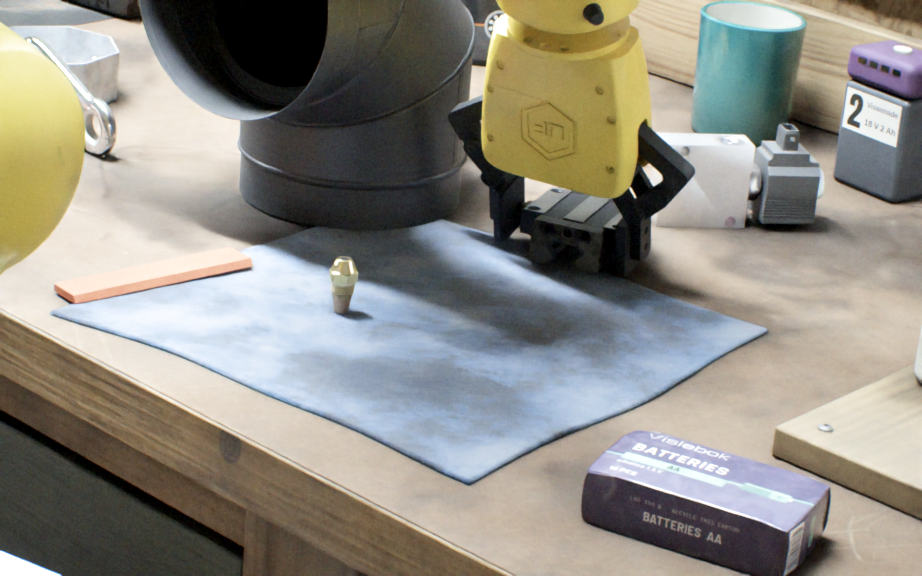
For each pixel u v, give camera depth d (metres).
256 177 1.541
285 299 1.401
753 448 1.262
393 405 1.272
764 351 1.392
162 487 1.324
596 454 1.239
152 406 1.268
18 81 0.899
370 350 1.340
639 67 1.404
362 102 1.479
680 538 1.137
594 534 1.152
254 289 1.410
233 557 1.291
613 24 1.405
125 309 1.364
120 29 1.927
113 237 1.477
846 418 1.265
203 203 1.549
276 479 1.208
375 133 1.498
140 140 1.661
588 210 1.505
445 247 1.507
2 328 1.352
